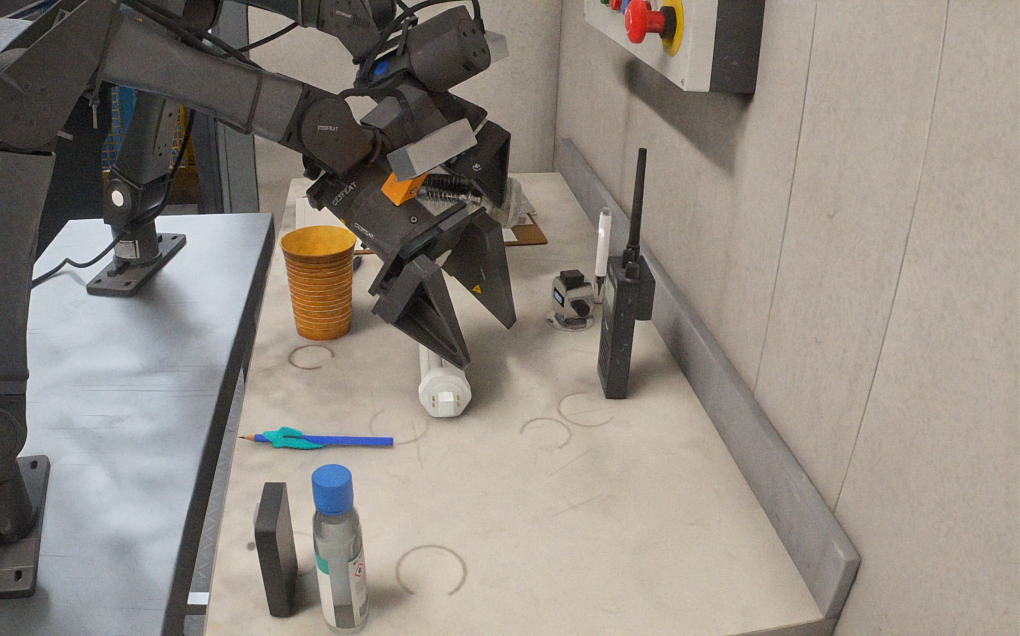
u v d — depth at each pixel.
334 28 0.867
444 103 0.919
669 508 0.708
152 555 0.666
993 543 0.421
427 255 0.763
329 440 0.759
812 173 0.635
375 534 0.667
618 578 0.633
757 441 0.717
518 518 0.692
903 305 0.520
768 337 0.726
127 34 0.574
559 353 0.930
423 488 0.721
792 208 0.672
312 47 1.426
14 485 0.642
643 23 0.715
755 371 0.754
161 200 1.124
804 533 0.628
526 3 1.447
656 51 0.785
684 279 0.929
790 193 0.675
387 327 0.967
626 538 0.674
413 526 0.678
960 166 0.452
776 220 0.702
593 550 0.661
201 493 0.784
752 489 0.727
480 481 0.733
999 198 0.418
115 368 0.920
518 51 1.484
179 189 4.007
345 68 1.451
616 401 0.851
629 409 0.839
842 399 0.601
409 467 0.746
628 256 0.809
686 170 0.908
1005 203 0.413
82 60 0.552
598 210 1.221
